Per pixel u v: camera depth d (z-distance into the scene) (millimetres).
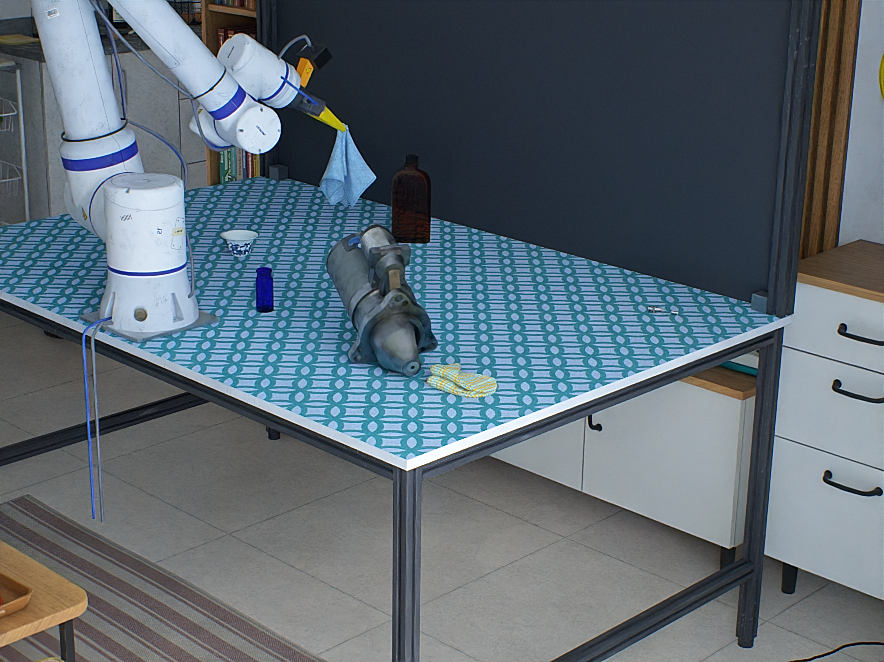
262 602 3810
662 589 3901
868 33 3730
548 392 2945
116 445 4693
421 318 3033
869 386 3532
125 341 3177
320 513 4278
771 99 3323
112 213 3168
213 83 3234
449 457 2732
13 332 5633
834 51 3773
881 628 3736
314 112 3527
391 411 2845
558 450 4191
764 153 3364
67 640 2975
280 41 4391
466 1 3869
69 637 2977
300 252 3796
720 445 3813
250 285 3542
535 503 4357
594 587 3906
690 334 3270
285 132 4462
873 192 3813
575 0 3632
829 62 3789
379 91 4155
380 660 3566
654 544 4132
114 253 3194
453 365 2994
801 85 3219
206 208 4172
